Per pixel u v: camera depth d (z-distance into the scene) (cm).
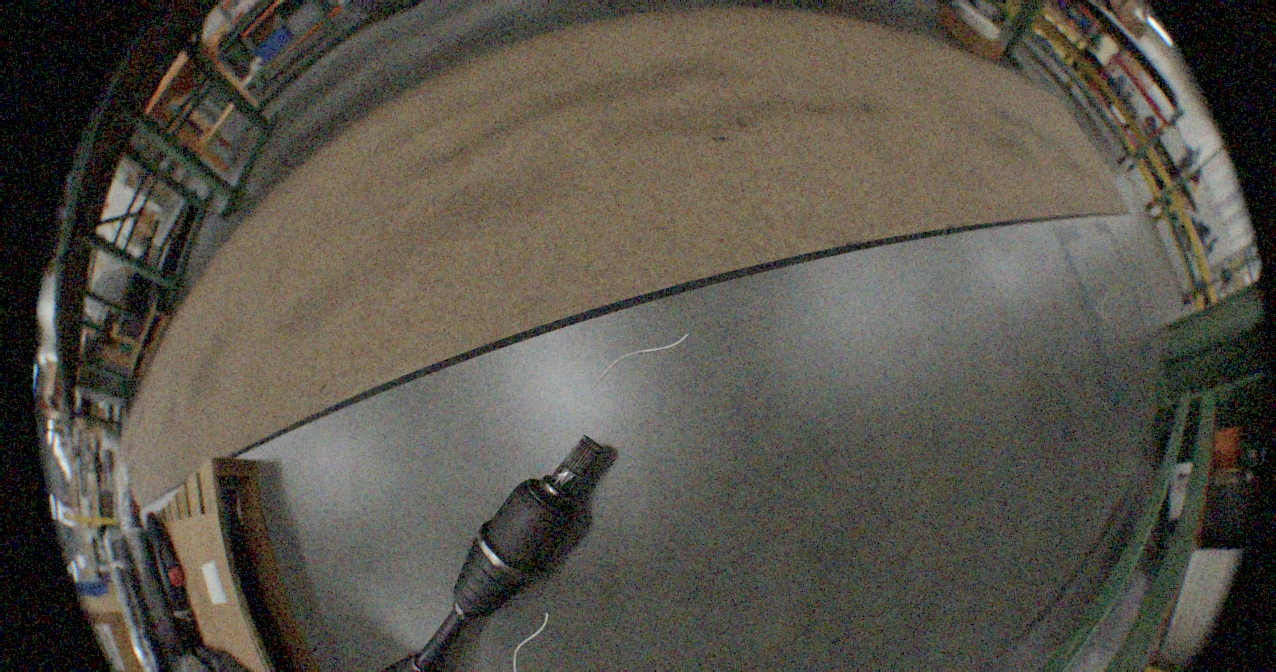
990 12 110.0
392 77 64.6
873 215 44.8
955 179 46.8
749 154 47.6
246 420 42.3
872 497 37.0
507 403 41.4
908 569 34.4
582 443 34.9
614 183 47.1
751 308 42.7
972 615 31.2
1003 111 54.7
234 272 52.7
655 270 43.7
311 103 72.3
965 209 45.2
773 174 46.6
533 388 41.6
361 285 46.1
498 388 41.8
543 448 40.1
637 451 39.6
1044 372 38.5
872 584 34.5
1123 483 30.0
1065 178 49.4
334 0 131.0
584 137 49.7
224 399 43.9
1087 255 43.6
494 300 43.9
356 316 44.9
